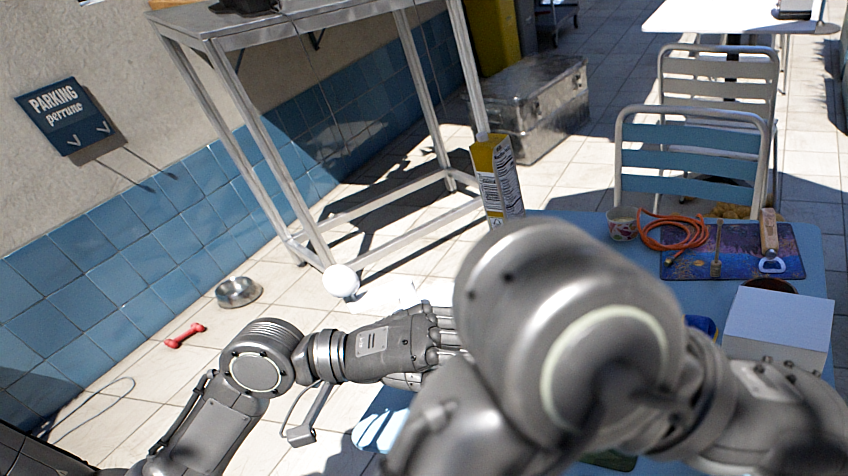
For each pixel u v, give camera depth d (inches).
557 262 6.69
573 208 106.78
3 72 65.82
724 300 36.69
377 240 102.54
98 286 77.96
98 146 76.06
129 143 79.61
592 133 131.84
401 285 25.95
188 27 63.14
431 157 127.26
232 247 96.99
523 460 7.72
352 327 84.84
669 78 74.11
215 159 91.94
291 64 104.06
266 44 98.55
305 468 66.32
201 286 92.43
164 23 66.58
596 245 7.33
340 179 119.84
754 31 80.90
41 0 68.28
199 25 63.61
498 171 38.37
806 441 10.67
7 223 68.03
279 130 103.17
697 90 73.71
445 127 139.53
